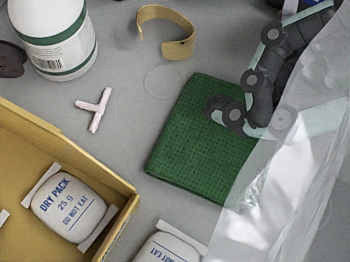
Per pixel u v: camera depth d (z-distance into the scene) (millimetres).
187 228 549
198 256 530
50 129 499
